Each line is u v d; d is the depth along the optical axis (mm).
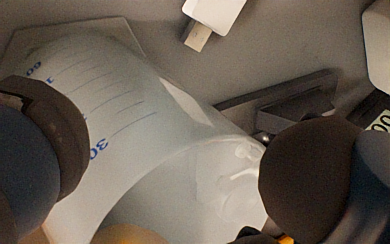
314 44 283
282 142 66
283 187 63
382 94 360
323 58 298
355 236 57
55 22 172
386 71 321
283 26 256
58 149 69
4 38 162
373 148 61
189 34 206
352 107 359
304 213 61
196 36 209
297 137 64
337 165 60
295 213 62
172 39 212
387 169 57
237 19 231
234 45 240
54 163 66
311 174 60
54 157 67
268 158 67
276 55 265
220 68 242
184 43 206
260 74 265
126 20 191
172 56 217
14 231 56
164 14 202
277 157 65
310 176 60
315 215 60
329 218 59
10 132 60
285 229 66
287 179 62
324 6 270
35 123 67
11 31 162
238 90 261
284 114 264
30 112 67
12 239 55
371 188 55
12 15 159
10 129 60
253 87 268
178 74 226
